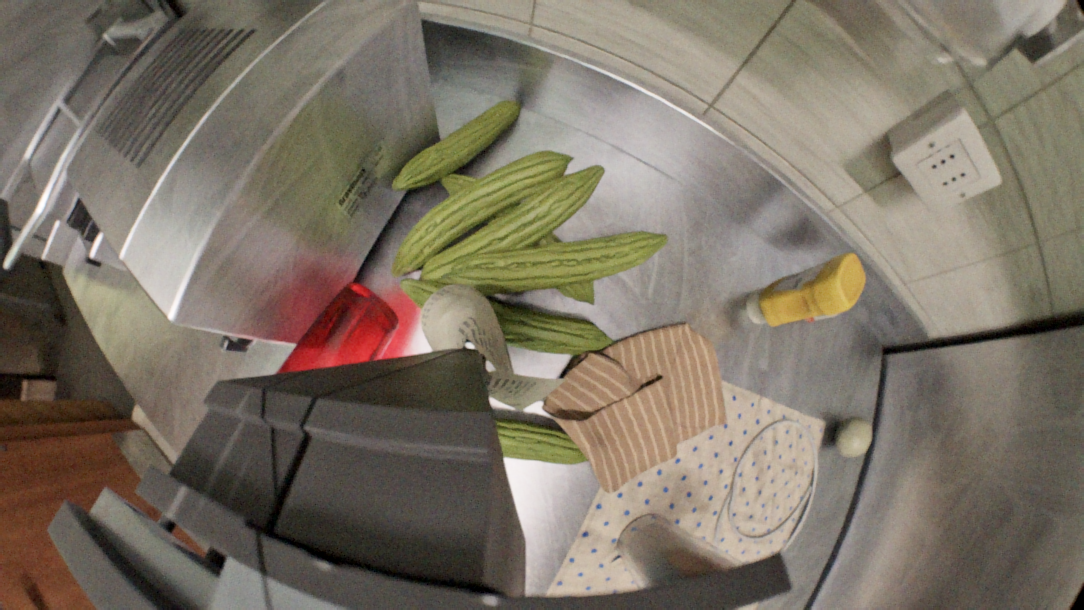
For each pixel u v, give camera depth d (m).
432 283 0.273
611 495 0.279
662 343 0.309
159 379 0.235
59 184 0.104
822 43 0.135
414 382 0.053
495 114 0.315
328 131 0.158
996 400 0.131
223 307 0.131
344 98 0.154
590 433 0.263
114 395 0.836
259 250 0.147
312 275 0.213
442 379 0.057
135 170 0.105
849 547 0.263
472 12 0.259
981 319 0.179
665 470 0.289
